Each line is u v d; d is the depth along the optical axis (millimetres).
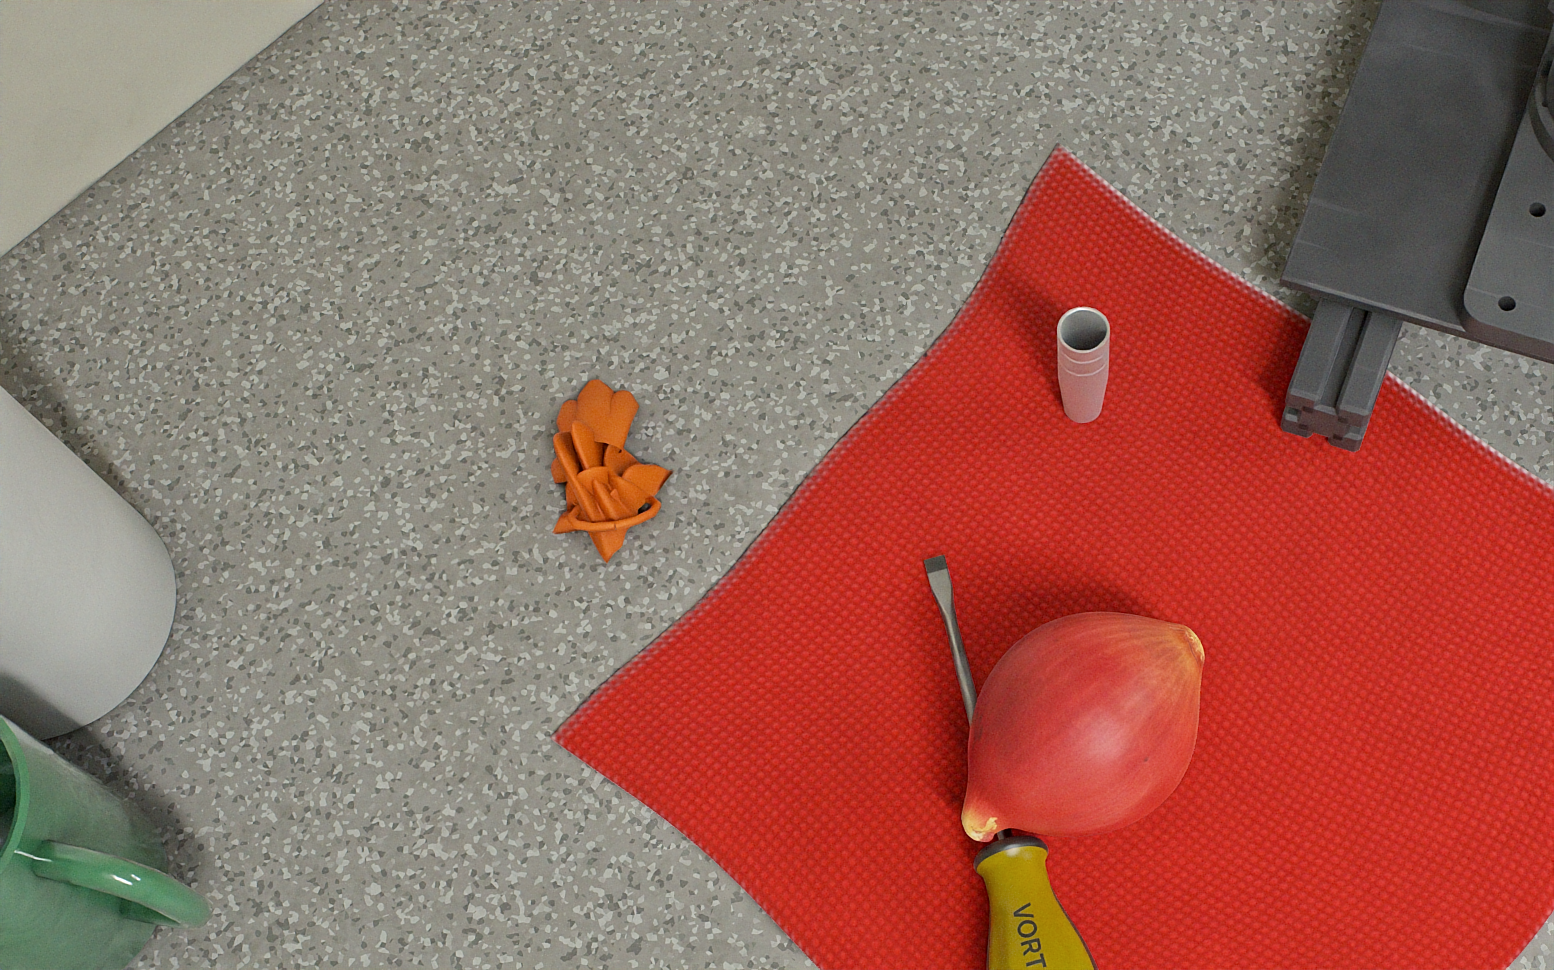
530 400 699
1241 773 642
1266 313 697
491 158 733
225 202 731
